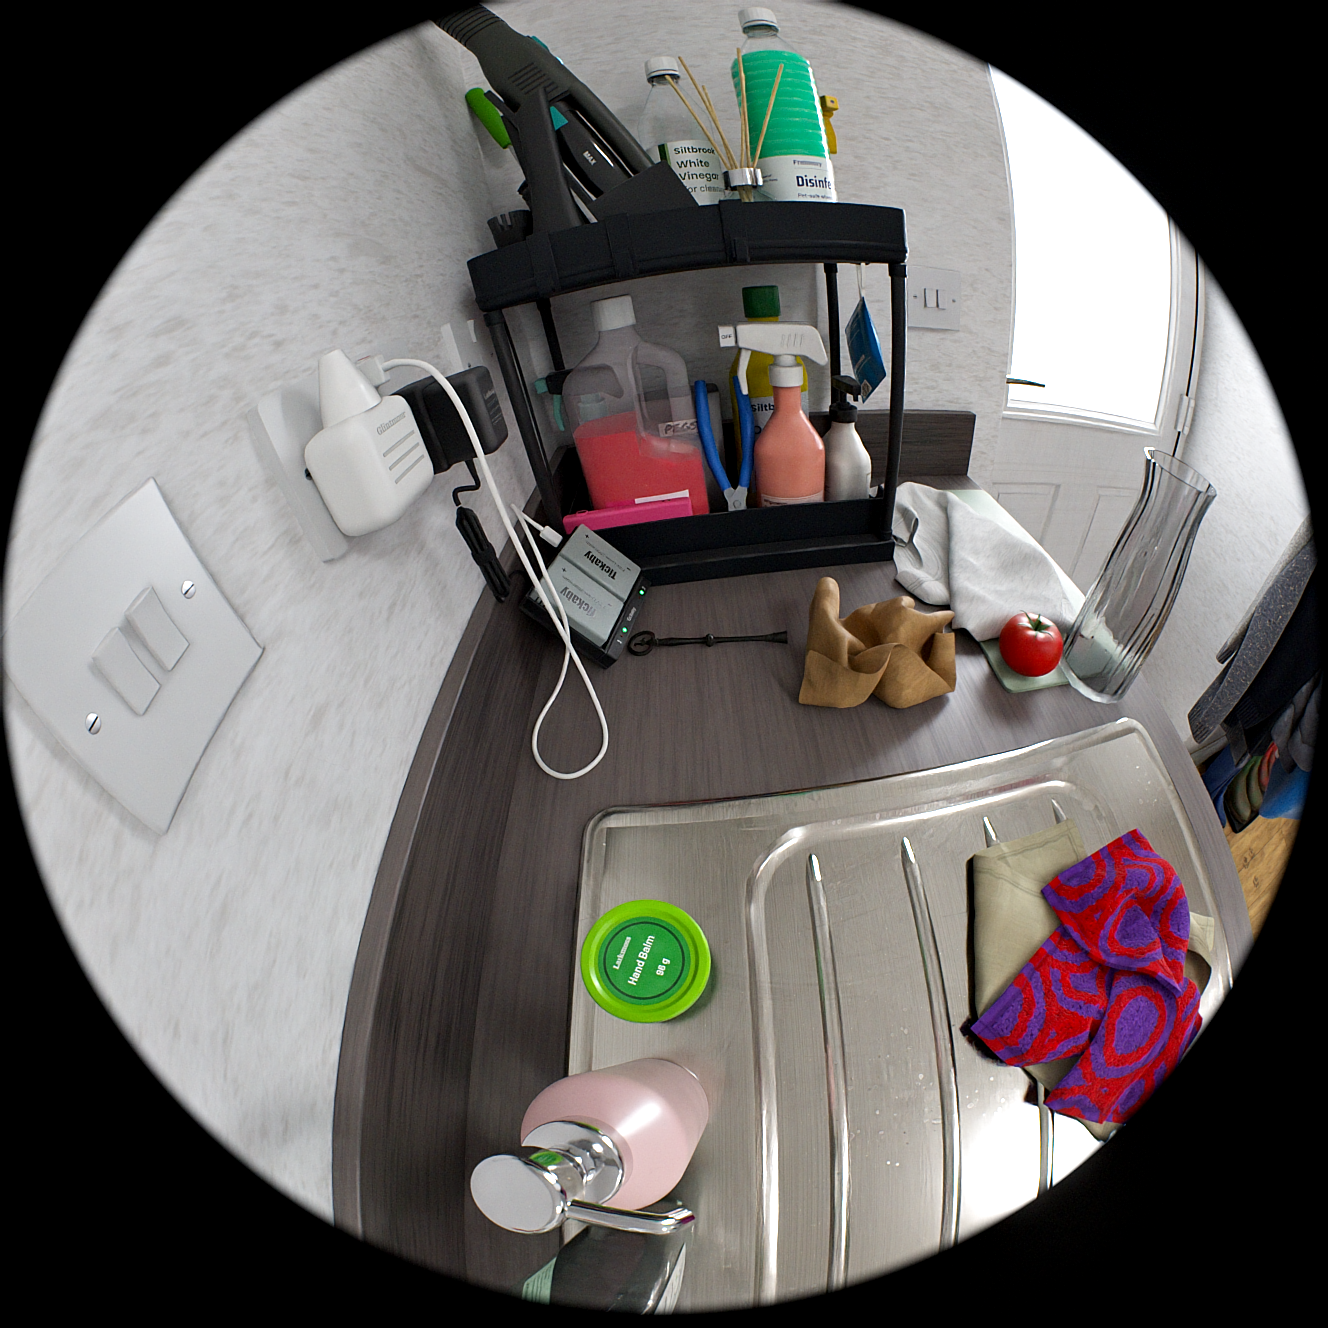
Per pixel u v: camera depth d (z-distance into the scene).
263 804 0.135
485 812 0.287
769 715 0.349
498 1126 0.160
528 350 0.497
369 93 0.114
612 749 0.351
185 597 0.103
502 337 0.314
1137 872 0.165
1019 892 0.209
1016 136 0.281
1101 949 0.152
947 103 0.209
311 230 0.135
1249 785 0.635
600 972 0.195
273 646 0.153
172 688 0.095
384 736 0.224
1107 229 0.342
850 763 0.307
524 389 0.436
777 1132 0.151
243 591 0.138
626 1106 0.104
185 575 0.103
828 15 0.140
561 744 0.362
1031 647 0.289
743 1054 0.184
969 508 0.471
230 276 0.096
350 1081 0.111
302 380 0.153
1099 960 0.148
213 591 0.116
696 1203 0.119
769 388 0.442
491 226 0.268
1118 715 0.268
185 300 0.078
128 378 0.065
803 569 0.472
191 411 0.100
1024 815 0.249
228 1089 0.058
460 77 0.211
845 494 0.458
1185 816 0.183
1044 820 0.241
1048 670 0.289
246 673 0.130
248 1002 0.092
